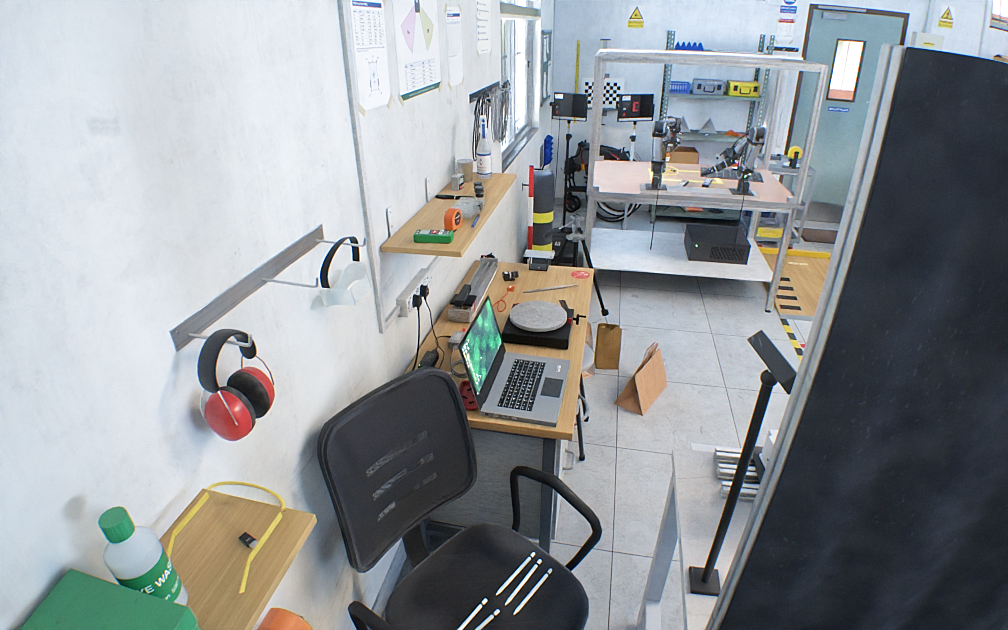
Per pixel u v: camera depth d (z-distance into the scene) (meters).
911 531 0.578
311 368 1.258
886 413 0.523
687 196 3.441
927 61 0.375
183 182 0.813
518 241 4.076
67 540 0.641
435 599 1.377
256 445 1.066
